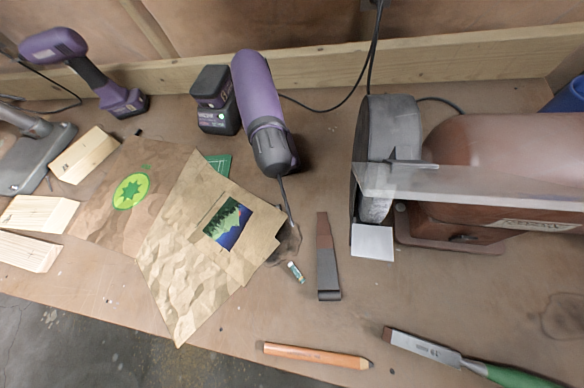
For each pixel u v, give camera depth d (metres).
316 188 0.409
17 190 0.524
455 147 0.186
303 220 0.385
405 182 0.224
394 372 0.272
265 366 1.018
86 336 1.234
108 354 1.169
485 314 0.281
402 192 0.361
